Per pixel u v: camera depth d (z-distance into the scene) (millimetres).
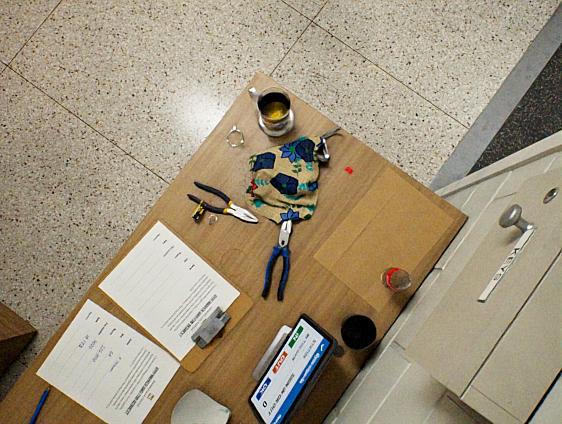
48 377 1156
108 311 1172
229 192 1200
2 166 1972
